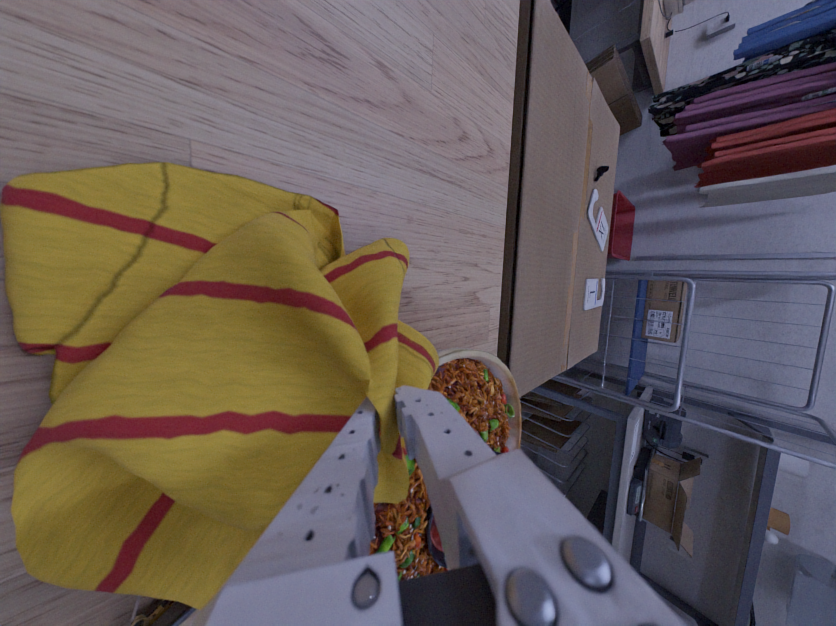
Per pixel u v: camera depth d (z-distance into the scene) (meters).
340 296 0.134
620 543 1.426
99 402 0.084
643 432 1.569
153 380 0.092
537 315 0.357
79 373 0.088
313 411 0.103
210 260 0.107
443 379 0.170
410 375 0.123
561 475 2.296
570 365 0.464
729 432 1.090
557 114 0.337
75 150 0.096
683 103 1.263
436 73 0.207
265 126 0.134
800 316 1.345
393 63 0.181
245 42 0.126
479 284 0.273
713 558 1.609
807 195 1.190
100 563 0.091
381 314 0.116
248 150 0.131
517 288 0.311
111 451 0.081
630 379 1.384
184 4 0.110
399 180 0.193
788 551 1.395
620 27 1.869
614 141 0.520
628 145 1.861
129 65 0.102
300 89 0.144
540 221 0.332
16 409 0.092
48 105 0.091
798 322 1.351
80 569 0.088
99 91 0.098
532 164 0.306
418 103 0.198
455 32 0.217
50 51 0.090
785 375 1.387
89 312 0.095
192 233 0.117
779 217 1.384
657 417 1.518
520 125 0.298
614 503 1.434
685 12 1.619
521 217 0.302
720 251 1.549
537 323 0.360
